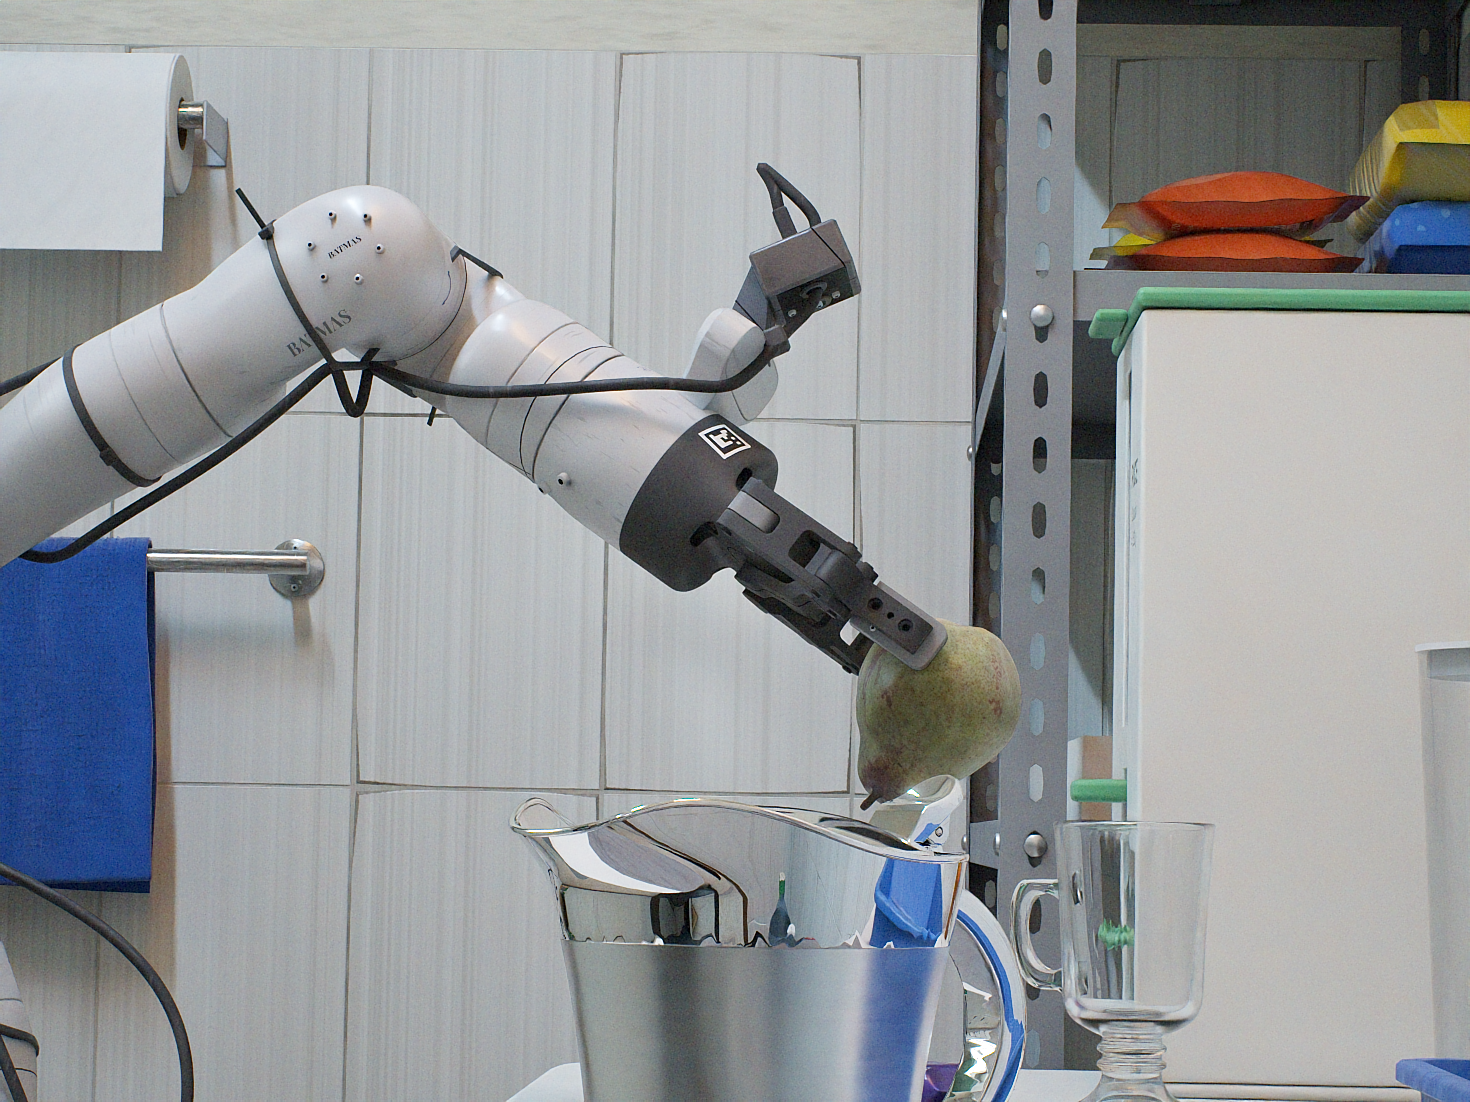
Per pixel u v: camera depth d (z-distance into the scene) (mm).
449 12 3020
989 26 2980
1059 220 2167
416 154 3011
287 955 2966
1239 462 1891
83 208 2879
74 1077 2964
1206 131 2991
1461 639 1880
